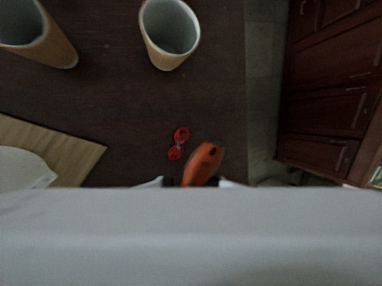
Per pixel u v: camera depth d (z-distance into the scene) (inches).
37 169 10.98
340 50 36.89
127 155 14.27
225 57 13.54
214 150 3.96
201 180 3.80
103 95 11.58
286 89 54.02
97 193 2.43
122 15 10.05
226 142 17.76
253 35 45.81
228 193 2.37
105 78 11.18
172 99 13.50
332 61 39.08
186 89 13.55
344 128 42.01
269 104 59.30
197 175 3.74
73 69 10.35
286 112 57.40
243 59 14.19
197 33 8.61
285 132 61.24
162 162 15.91
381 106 34.14
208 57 13.04
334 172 48.62
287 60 52.06
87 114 11.75
